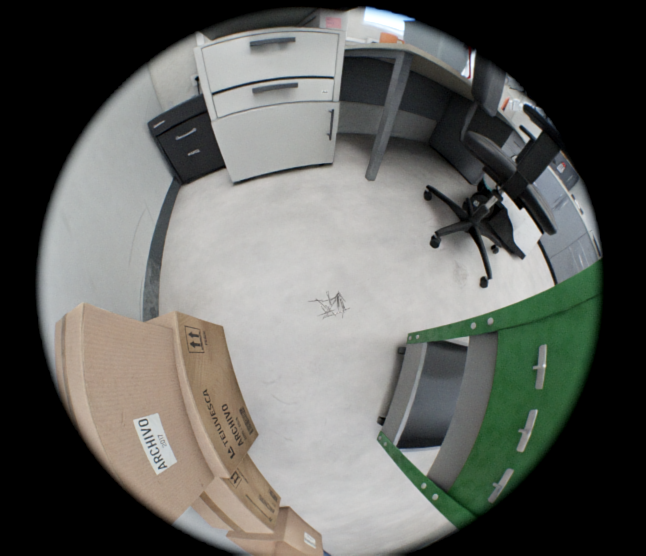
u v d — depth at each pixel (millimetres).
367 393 476
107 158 166
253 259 621
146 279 478
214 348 417
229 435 276
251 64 226
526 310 120
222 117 406
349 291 594
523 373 94
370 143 1027
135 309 387
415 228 718
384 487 320
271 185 774
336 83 385
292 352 516
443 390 409
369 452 394
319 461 379
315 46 198
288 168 834
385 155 965
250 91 342
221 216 695
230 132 478
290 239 658
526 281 683
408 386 364
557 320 64
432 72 273
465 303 598
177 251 624
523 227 535
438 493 84
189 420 214
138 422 100
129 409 98
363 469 364
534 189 208
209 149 663
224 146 528
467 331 239
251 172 720
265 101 408
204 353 357
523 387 85
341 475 355
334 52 231
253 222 683
